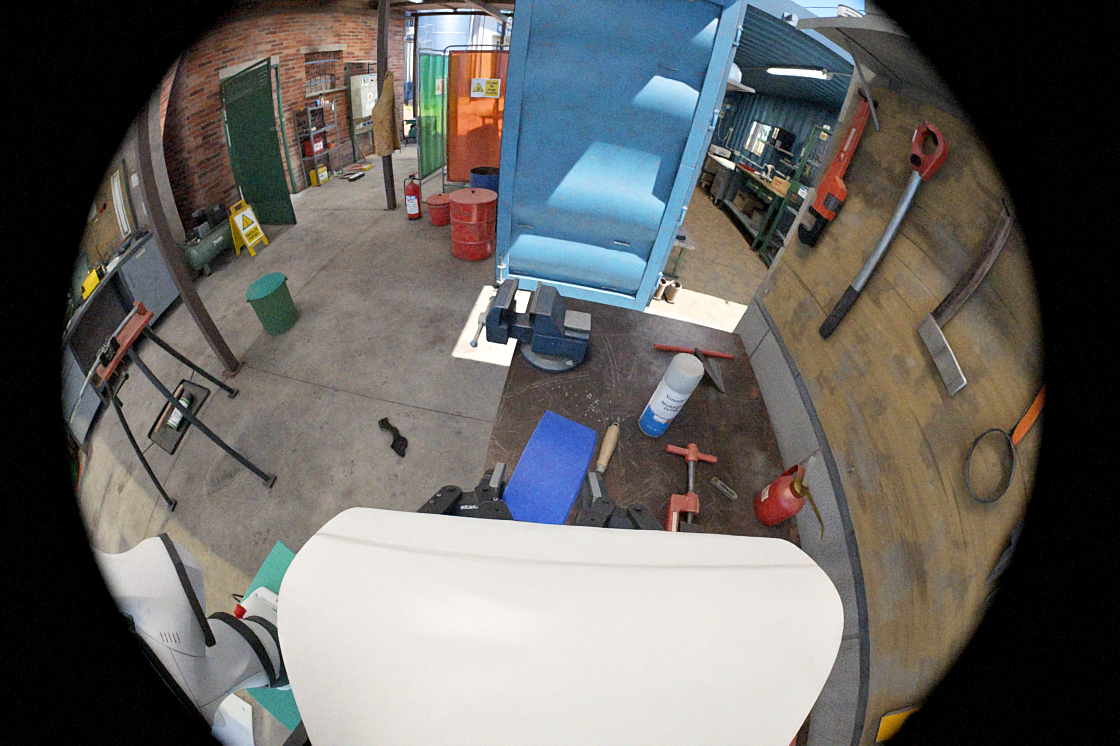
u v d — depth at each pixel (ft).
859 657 0.929
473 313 7.310
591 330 2.951
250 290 5.414
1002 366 0.532
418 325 6.846
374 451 4.849
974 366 0.722
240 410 4.756
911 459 1.074
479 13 13.578
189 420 2.869
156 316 5.289
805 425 2.100
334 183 12.948
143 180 1.774
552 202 6.326
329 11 7.318
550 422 0.775
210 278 7.274
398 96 17.089
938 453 0.900
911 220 1.088
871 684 0.696
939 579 0.647
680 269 10.167
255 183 8.408
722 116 17.410
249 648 0.725
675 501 1.889
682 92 4.311
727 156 18.024
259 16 3.951
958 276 0.801
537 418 2.270
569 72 4.337
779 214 10.992
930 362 1.024
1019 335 0.401
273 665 0.813
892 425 1.254
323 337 6.263
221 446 3.321
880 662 0.737
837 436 1.692
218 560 3.012
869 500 1.305
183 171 5.783
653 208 6.134
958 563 0.567
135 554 0.394
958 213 0.711
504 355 6.588
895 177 1.140
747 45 6.063
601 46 3.969
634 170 5.696
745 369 2.921
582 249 7.077
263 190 8.649
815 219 2.036
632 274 7.384
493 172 9.223
